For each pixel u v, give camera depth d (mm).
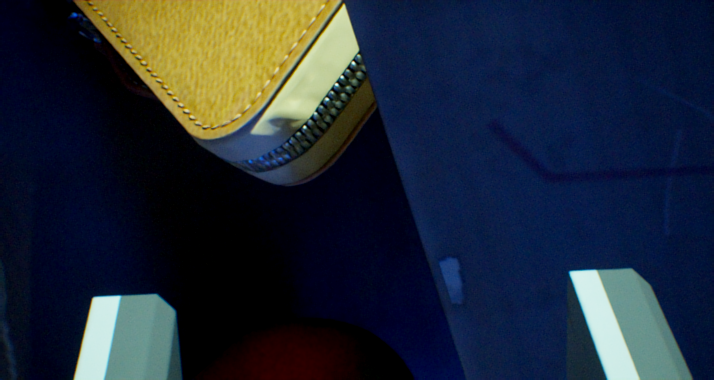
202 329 500
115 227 472
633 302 205
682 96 309
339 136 358
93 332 203
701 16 300
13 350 475
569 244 327
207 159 475
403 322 531
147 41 385
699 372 346
